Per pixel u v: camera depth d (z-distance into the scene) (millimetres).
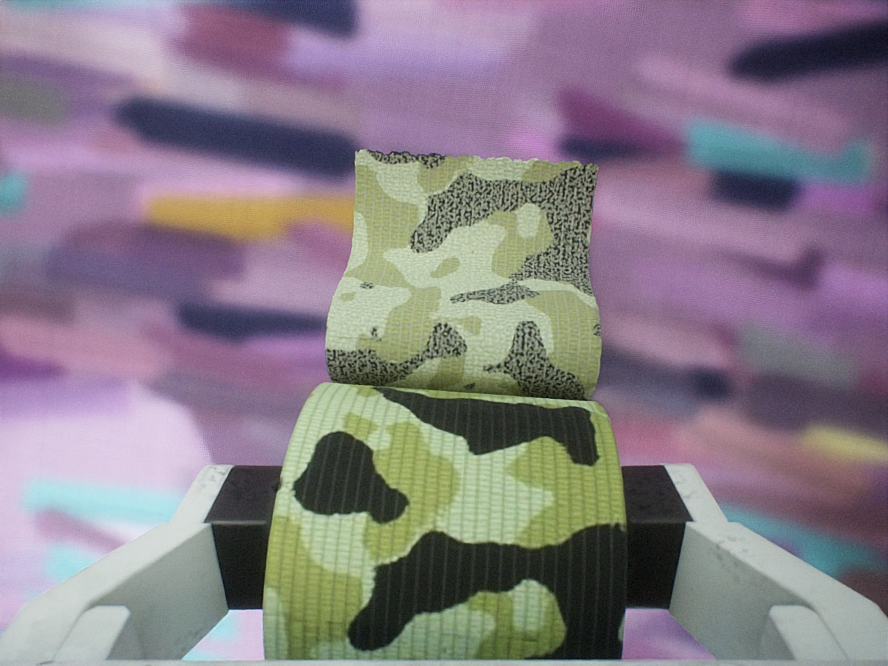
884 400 135
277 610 89
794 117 129
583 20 128
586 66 130
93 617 76
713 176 131
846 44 127
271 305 139
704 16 127
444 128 133
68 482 147
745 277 134
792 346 135
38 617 77
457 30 130
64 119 136
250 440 143
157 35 133
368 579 88
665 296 135
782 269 133
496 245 134
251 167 136
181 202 137
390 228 135
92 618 76
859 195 130
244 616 149
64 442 146
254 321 140
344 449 96
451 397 109
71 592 80
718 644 93
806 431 137
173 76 134
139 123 135
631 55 129
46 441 146
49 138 137
